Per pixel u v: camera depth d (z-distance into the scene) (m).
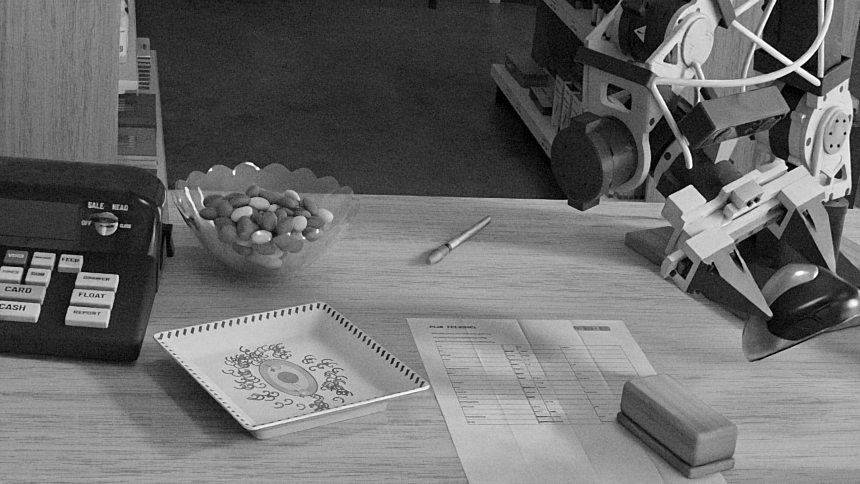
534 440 1.283
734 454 1.290
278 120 5.083
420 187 4.648
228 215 1.505
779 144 1.561
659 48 1.329
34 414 1.248
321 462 1.223
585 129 1.339
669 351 1.456
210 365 1.324
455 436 1.277
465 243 1.647
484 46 6.104
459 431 1.285
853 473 1.277
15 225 1.431
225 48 5.767
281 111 5.168
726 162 1.373
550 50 5.433
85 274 1.390
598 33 1.375
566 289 1.563
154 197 1.460
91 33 3.867
